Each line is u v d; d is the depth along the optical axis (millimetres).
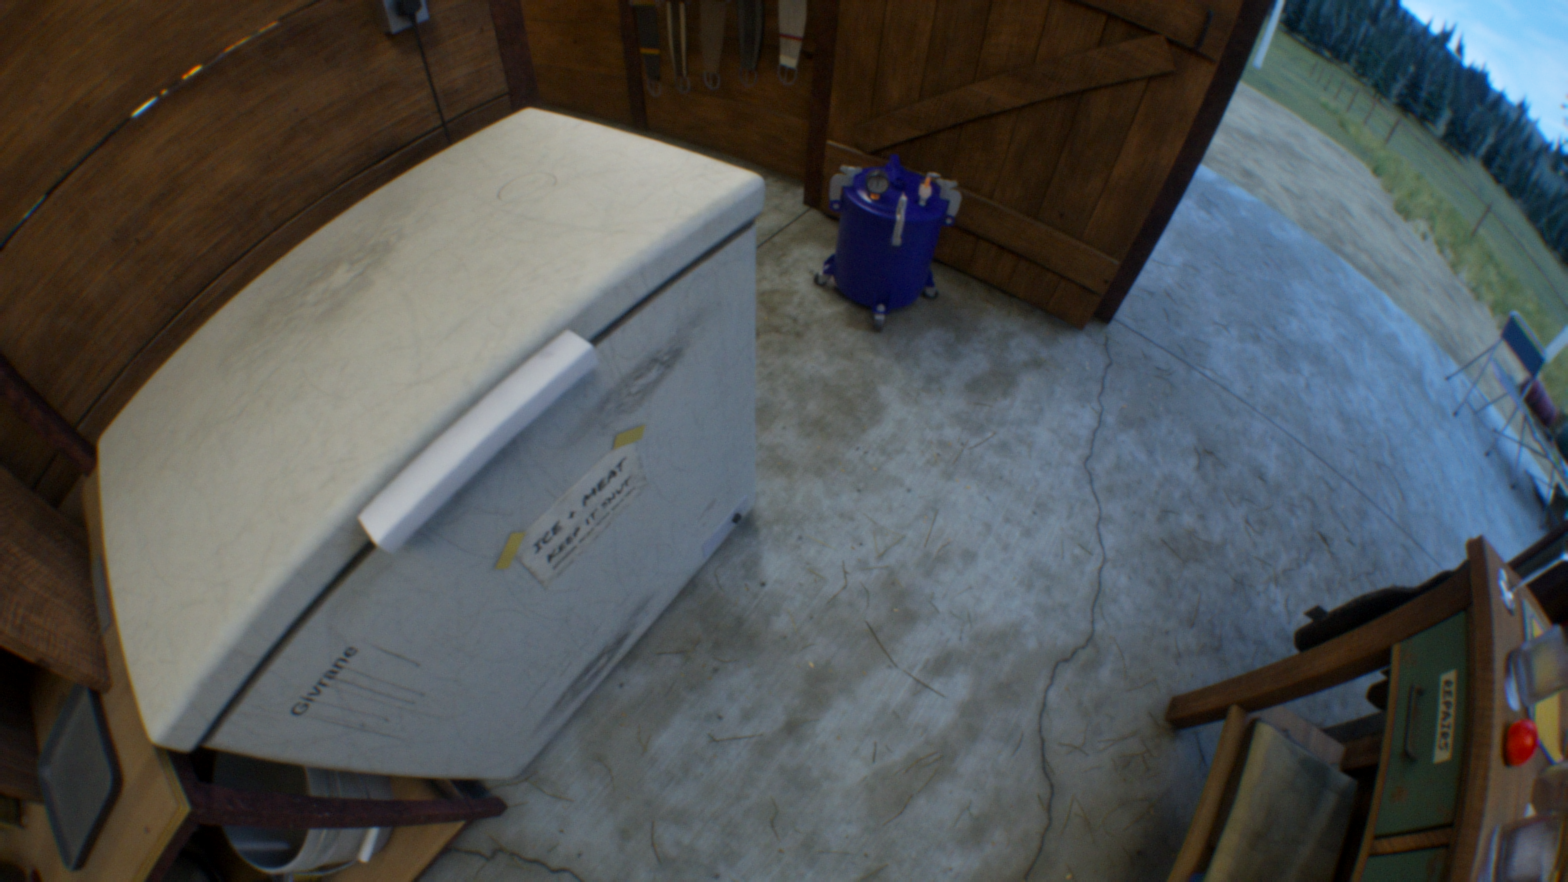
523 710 756
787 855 848
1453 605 334
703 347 678
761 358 1549
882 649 1094
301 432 359
